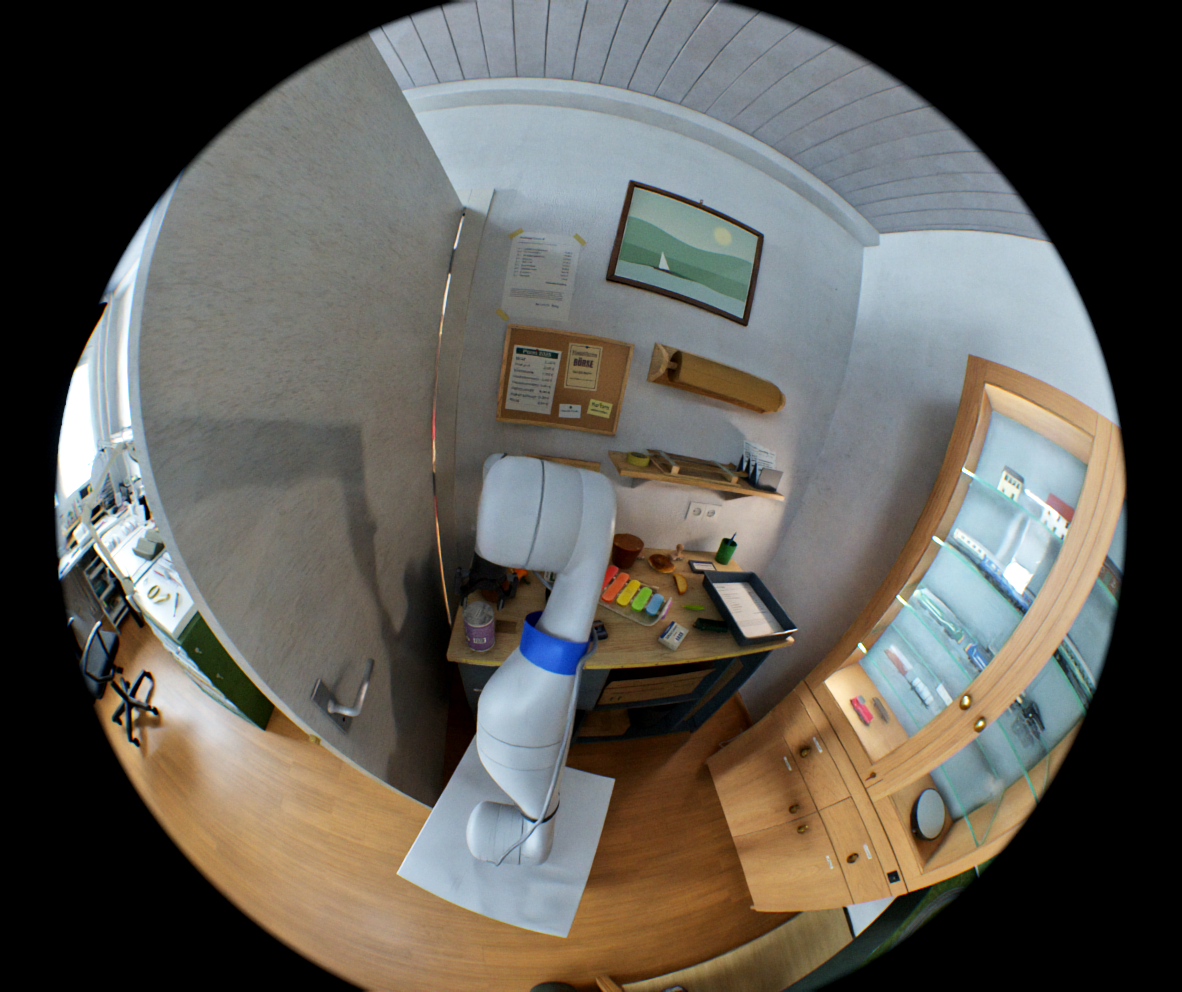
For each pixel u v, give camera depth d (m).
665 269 0.752
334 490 0.390
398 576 0.706
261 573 0.215
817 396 1.026
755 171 0.524
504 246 0.666
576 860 0.330
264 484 0.220
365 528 0.515
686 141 0.470
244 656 0.160
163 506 0.071
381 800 0.664
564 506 0.212
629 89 0.274
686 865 0.625
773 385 0.885
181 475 0.092
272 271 0.127
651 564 1.135
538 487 0.208
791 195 0.568
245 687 0.596
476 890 0.223
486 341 0.814
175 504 0.086
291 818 0.344
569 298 0.781
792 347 0.915
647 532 1.241
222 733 0.416
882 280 0.635
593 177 0.563
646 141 0.478
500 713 0.206
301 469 0.294
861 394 0.908
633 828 0.807
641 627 0.857
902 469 0.738
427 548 0.980
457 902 0.184
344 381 0.363
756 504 1.252
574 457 1.045
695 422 1.035
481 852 0.183
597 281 0.764
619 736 1.177
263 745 0.548
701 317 0.848
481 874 0.262
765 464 1.011
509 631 0.757
